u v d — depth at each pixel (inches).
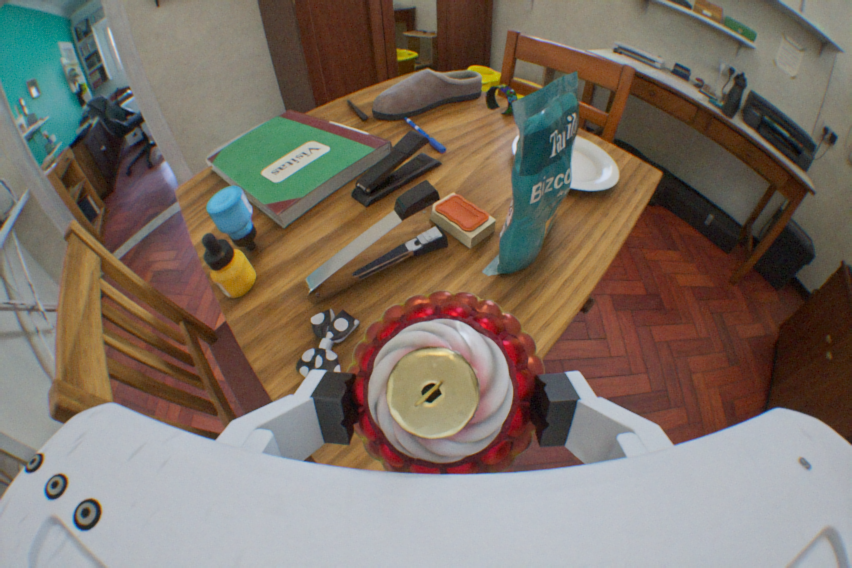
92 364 7.62
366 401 3.11
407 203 11.86
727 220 50.49
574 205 16.59
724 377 36.53
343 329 11.83
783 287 45.94
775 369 32.29
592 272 13.78
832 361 17.18
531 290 13.30
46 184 31.88
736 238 47.77
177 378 14.43
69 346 6.64
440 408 2.04
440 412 2.03
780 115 26.11
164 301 18.49
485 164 18.94
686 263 50.86
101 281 11.75
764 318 41.84
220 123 61.79
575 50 23.41
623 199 17.04
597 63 22.79
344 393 3.34
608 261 14.15
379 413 2.82
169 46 39.38
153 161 89.63
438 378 2.11
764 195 43.37
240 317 12.84
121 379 9.28
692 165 58.46
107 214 71.84
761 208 45.18
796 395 22.96
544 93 8.31
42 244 35.18
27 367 22.54
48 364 29.77
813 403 18.07
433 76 22.45
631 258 51.77
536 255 13.26
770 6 16.77
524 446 3.90
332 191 17.62
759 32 23.75
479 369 2.74
